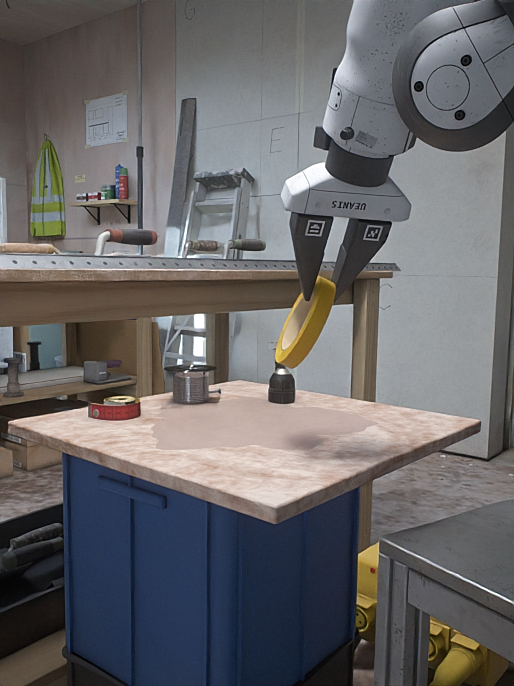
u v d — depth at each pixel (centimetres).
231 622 72.8
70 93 453.6
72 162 458.4
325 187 65.3
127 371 323.8
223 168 370.9
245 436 82.2
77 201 437.8
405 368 309.2
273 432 84.2
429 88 47.3
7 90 477.9
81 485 86.0
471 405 290.3
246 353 370.9
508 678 135.5
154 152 405.4
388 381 315.4
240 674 74.0
